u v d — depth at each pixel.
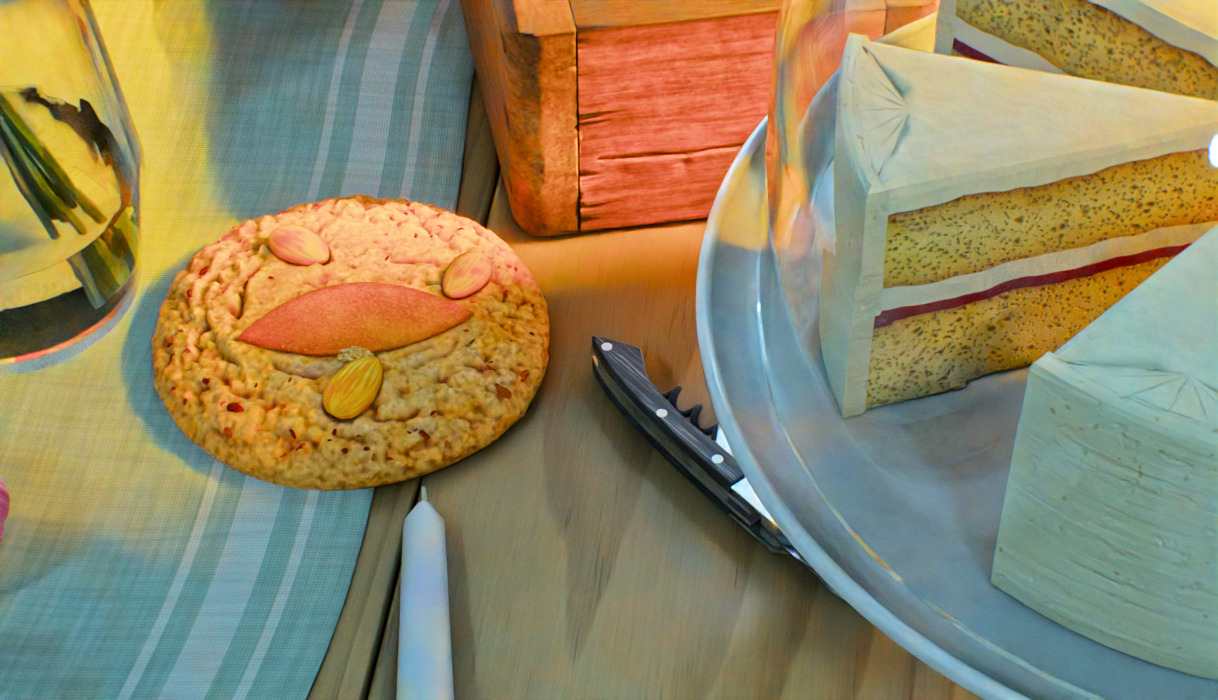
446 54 0.813
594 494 0.675
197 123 0.788
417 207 0.739
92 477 0.678
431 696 0.606
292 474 0.668
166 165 0.773
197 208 0.758
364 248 0.718
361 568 0.655
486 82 0.773
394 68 0.807
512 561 0.657
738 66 0.710
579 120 0.714
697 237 0.750
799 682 0.628
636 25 0.692
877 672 0.631
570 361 0.712
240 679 0.627
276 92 0.799
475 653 0.635
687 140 0.727
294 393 0.676
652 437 0.685
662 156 0.730
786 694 0.626
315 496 0.672
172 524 0.665
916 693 0.626
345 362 0.683
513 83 0.707
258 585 0.649
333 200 0.744
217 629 0.639
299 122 0.788
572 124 0.715
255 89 0.800
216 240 0.748
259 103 0.795
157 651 0.634
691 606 0.646
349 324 0.690
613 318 0.725
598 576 0.654
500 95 0.735
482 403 0.683
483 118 0.791
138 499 0.672
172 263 0.740
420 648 0.617
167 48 0.816
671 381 0.706
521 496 0.674
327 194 0.762
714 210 0.587
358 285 0.702
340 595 0.647
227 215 0.756
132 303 0.728
